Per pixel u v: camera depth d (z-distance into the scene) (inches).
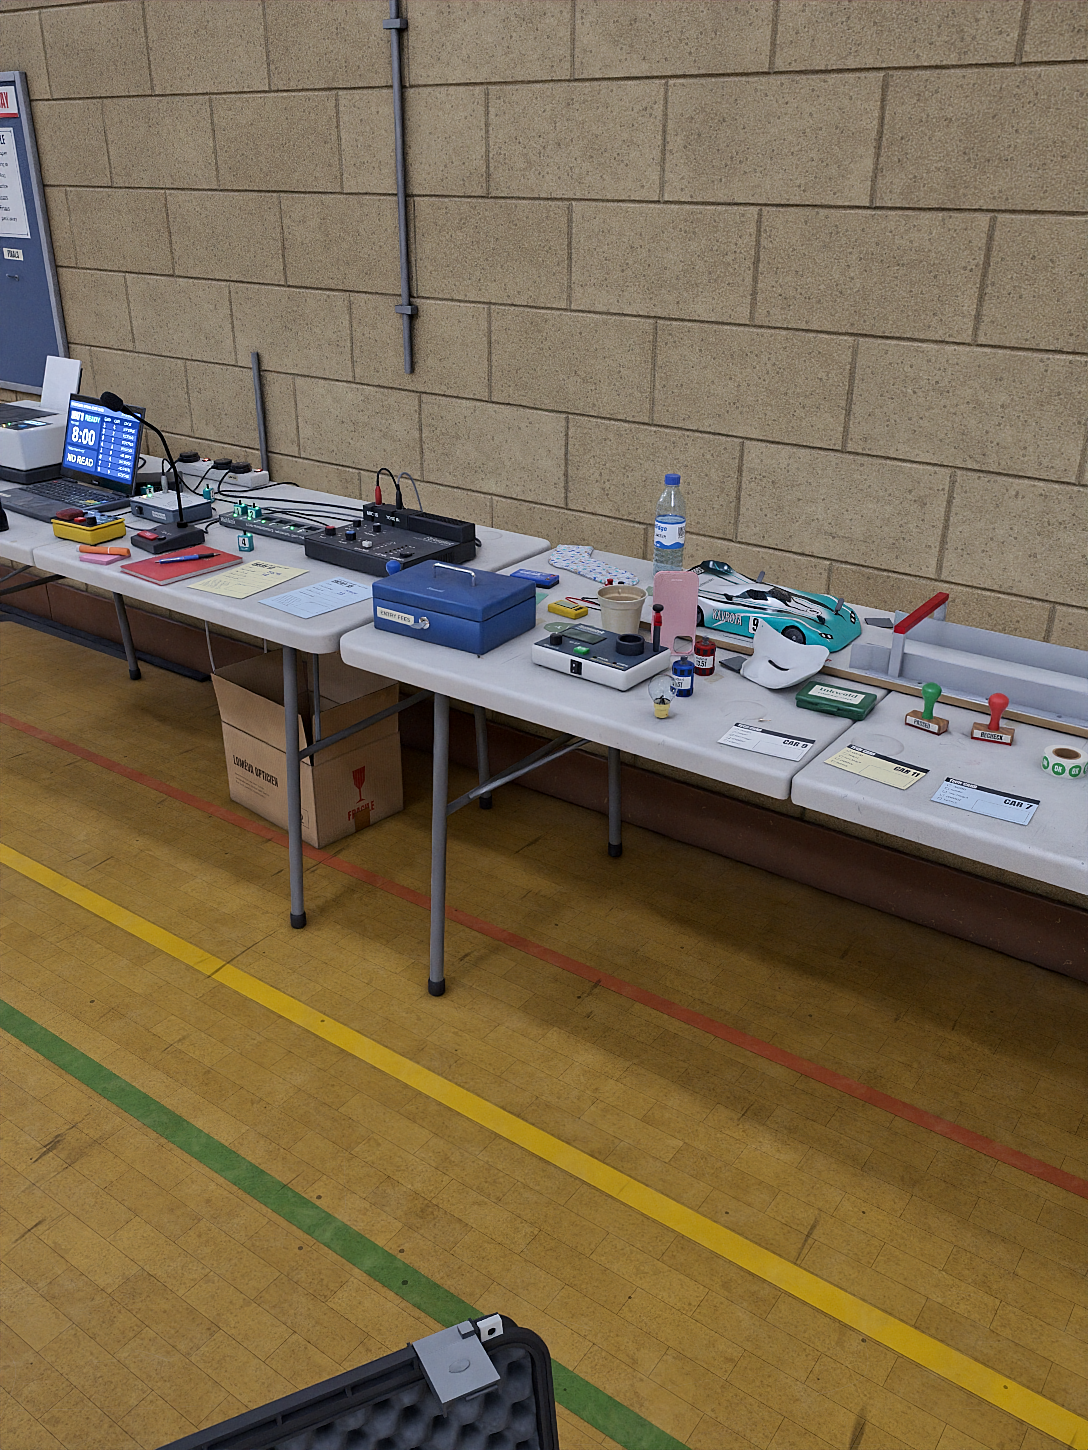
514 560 104.37
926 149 84.19
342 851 116.22
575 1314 69.81
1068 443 85.39
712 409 100.78
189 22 119.74
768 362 96.45
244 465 125.88
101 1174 79.26
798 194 90.45
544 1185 78.56
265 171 120.63
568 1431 63.40
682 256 97.64
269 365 129.83
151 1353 67.43
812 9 85.40
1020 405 86.40
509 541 108.86
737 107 90.87
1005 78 79.85
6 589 136.55
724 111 91.55
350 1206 76.93
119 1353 67.42
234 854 115.64
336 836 117.66
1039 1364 67.03
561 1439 63.00
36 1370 66.46
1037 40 78.07
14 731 140.13
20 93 136.93
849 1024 93.30
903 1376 66.34
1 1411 64.28
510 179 104.53
